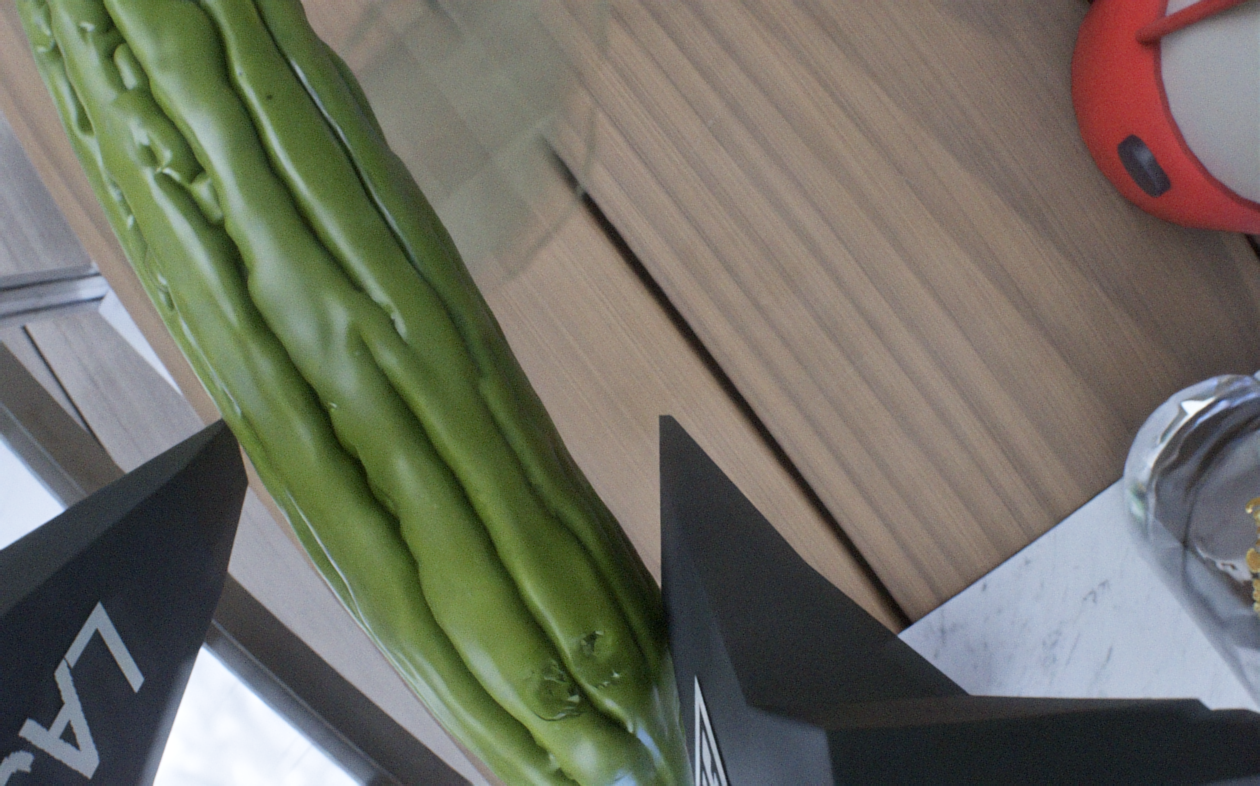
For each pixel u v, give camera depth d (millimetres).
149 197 109
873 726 51
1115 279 255
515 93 268
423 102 271
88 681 92
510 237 275
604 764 106
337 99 118
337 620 1266
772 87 259
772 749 64
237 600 423
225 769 392
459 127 272
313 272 107
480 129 271
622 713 107
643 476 281
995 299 260
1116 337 257
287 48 118
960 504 270
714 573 89
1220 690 267
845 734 50
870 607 278
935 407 267
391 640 108
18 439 390
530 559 105
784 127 260
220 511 120
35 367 1274
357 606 110
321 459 106
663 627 115
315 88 117
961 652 276
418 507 104
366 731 414
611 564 111
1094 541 265
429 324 108
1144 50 195
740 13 257
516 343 279
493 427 108
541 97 267
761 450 275
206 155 108
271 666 405
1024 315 260
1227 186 195
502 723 106
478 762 303
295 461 107
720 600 85
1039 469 265
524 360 280
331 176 111
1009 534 269
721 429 276
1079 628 270
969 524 271
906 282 263
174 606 109
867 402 269
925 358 265
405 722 1278
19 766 80
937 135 255
